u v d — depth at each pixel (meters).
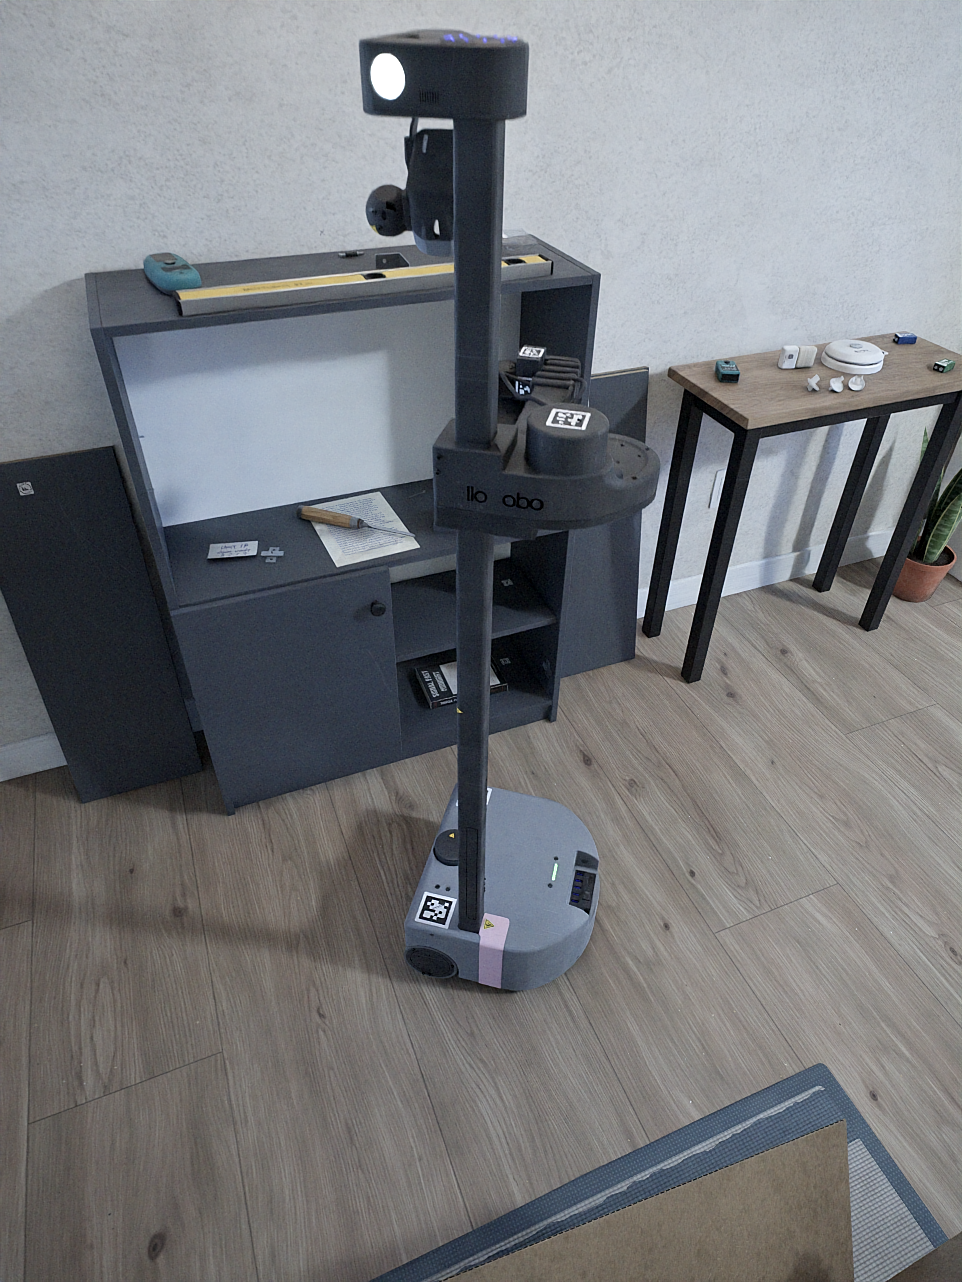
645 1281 0.967
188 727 1.819
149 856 1.704
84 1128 1.304
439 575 1.953
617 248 1.674
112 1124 1.309
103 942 1.552
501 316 1.644
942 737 2.006
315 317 1.506
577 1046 1.415
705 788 1.869
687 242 1.726
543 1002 1.475
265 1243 1.190
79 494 1.523
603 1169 1.266
